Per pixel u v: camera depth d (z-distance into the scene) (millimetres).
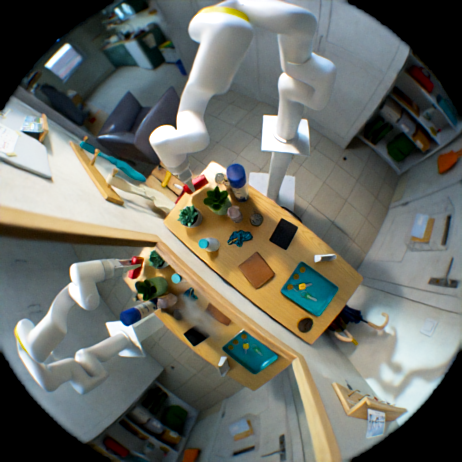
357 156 1468
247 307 549
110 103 2294
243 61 1227
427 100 458
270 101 1617
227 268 626
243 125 1715
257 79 1389
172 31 1038
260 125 1683
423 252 640
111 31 1412
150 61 1989
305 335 547
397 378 313
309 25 123
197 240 656
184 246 684
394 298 711
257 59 1116
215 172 675
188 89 287
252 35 155
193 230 663
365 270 1226
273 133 654
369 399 174
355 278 540
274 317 577
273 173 996
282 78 369
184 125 347
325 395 251
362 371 548
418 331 390
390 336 554
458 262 303
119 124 1264
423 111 611
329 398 242
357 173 1453
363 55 473
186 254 611
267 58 1047
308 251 585
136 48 1598
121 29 1394
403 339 454
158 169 1271
